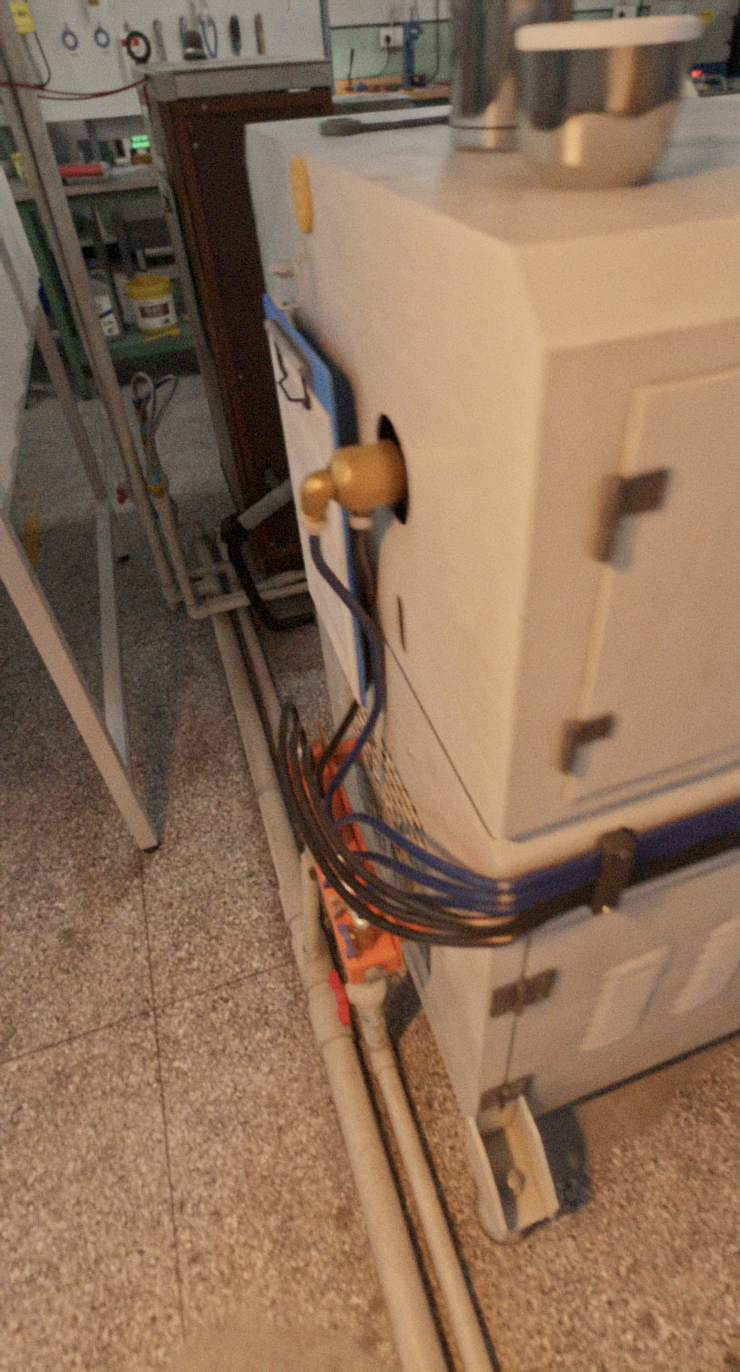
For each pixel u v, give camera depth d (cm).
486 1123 88.5
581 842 49.9
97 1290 92.9
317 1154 102.9
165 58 282.5
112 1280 93.6
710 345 27.6
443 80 529.2
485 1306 89.9
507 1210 87.0
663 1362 85.4
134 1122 107.1
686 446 29.9
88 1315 91.2
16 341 123.3
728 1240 93.5
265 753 153.7
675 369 27.8
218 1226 97.3
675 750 45.4
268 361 162.5
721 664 41.0
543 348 25.5
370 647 64.7
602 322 26.1
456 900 53.3
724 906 67.4
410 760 67.6
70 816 149.9
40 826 148.3
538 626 34.5
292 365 53.8
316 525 49.6
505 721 39.6
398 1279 88.1
